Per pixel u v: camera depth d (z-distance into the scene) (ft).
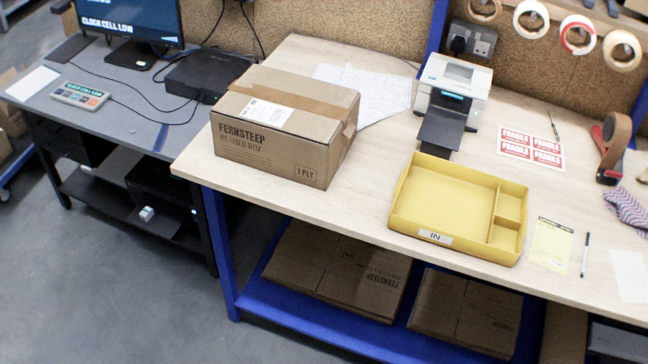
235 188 3.750
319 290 5.690
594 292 3.179
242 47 5.925
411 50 5.094
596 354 5.172
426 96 4.298
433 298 5.634
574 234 3.567
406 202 3.704
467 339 5.247
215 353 5.757
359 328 5.531
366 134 4.268
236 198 6.734
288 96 3.784
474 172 3.785
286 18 5.405
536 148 4.259
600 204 3.810
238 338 5.931
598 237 3.550
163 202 6.300
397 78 4.887
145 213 6.007
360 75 4.885
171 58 5.900
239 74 5.294
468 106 4.192
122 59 5.793
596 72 4.361
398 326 5.565
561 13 4.022
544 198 3.831
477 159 4.120
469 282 5.798
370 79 4.845
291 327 5.517
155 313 6.081
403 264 6.002
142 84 5.492
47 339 5.605
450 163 3.821
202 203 5.383
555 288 3.208
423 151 4.086
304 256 6.028
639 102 4.177
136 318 5.998
